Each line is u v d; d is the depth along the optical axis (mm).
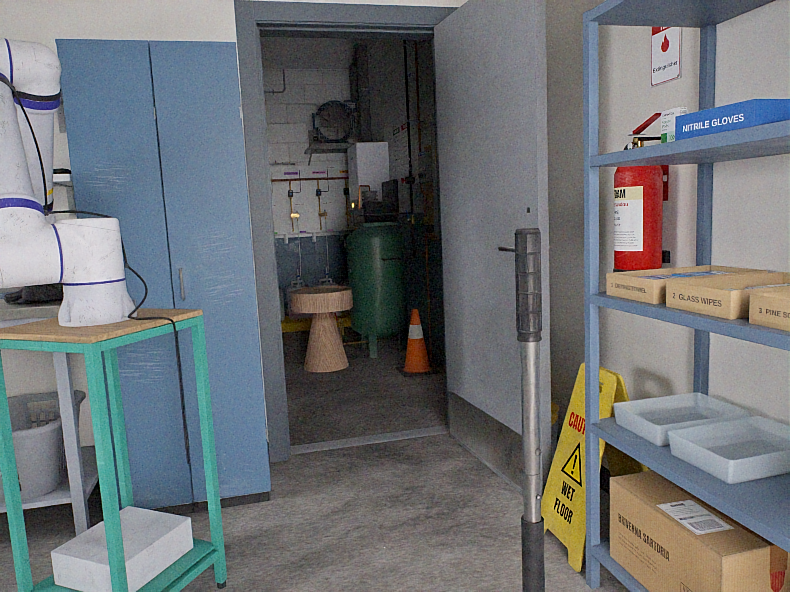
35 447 2129
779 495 1280
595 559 1812
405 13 2787
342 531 2226
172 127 2183
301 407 3707
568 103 2480
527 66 2113
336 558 2052
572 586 1839
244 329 2329
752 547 1340
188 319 1758
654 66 1952
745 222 1654
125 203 2176
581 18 2341
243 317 2323
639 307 1491
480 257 2583
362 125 5607
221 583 1907
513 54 2193
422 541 2131
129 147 2157
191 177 2218
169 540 1786
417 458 2853
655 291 1483
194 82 2183
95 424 1478
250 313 2327
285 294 6597
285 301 6606
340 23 2734
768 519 1187
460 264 2780
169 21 2566
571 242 2543
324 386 4142
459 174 2706
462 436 2929
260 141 2701
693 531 1412
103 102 2120
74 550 1710
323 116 6263
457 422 2972
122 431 1996
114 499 1514
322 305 4393
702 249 1775
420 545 2107
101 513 2458
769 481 1345
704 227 1765
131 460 2287
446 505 2384
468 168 2616
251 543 2174
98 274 1621
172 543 1798
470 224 2646
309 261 6617
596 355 1730
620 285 1609
